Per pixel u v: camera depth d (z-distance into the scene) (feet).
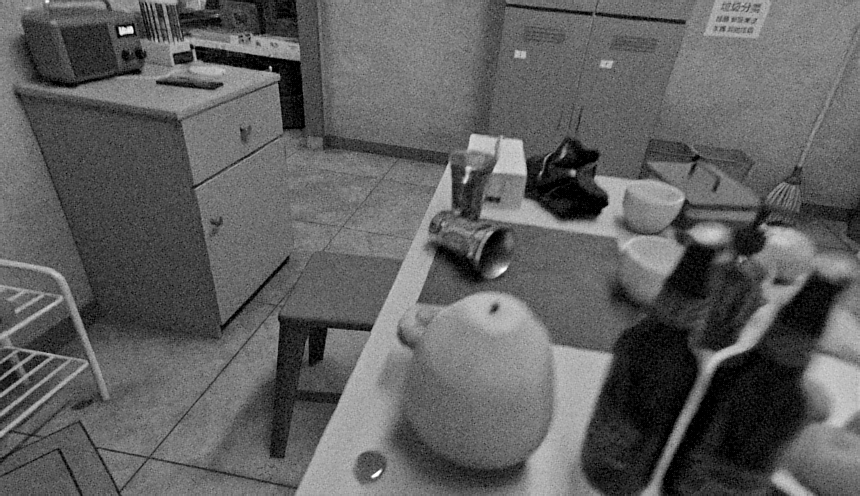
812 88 8.085
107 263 4.728
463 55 8.737
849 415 1.638
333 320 3.331
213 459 3.861
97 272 4.810
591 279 2.230
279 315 3.330
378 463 1.315
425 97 9.226
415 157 9.849
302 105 10.790
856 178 8.643
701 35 7.971
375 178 8.905
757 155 8.719
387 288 3.682
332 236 6.960
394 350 1.719
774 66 8.018
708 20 7.858
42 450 3.834
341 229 7.158
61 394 4.283
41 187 4.274
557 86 7.348
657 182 2.986
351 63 9.165
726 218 2.677
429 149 9.724
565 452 1.423
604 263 2.363
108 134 4.008
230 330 5.113
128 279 4.787
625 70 7.084
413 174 9.238
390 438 1.408
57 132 4.086
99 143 4.067
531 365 1.153
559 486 1.330
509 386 1.118
